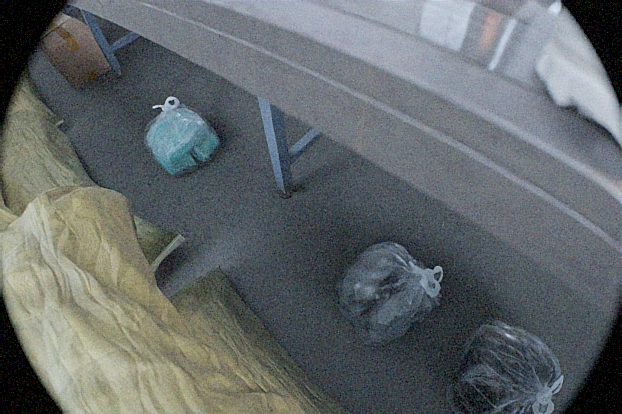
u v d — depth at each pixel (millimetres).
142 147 1107
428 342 733
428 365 703
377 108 135
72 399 172
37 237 264
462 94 106
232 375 301
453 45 124
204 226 920
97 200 358
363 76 127
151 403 197
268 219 931
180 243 812
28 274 236
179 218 936
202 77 1338
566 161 91
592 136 96
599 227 96
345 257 860
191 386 228
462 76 113
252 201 967
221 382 262
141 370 212
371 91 130
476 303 782
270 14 142
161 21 208
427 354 717
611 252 97
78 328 212
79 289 257
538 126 98
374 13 140
